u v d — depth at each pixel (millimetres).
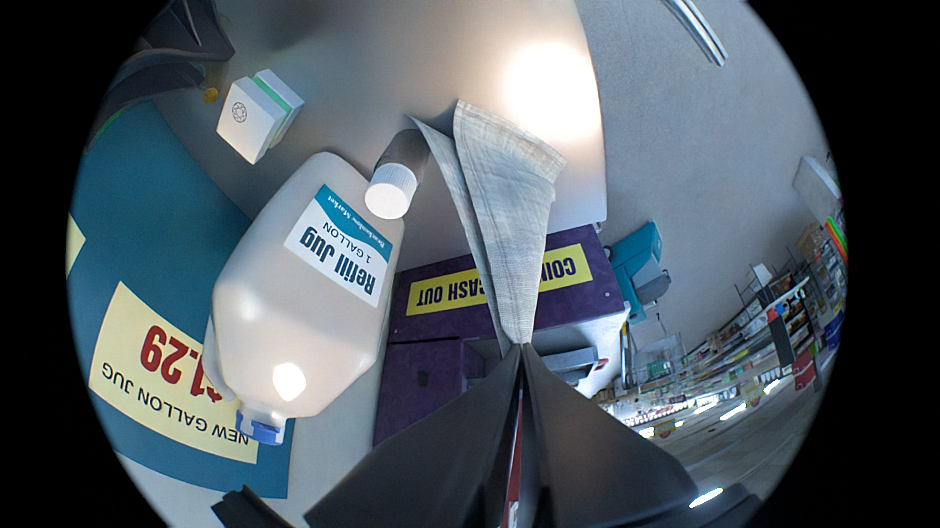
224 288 95
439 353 476
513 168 171
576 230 511
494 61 136
